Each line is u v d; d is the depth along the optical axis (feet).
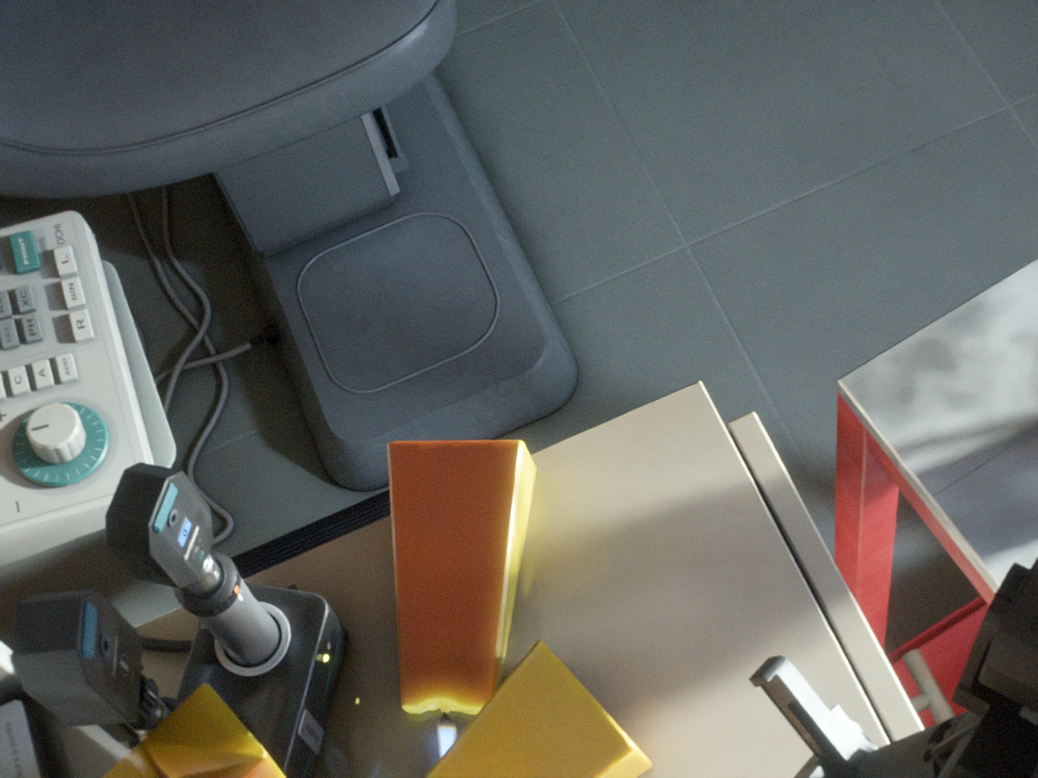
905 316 6.293
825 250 6.462
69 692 2.474
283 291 6.462
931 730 2.484
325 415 6.201
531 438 6.285
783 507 3.383
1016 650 2.160
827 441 6.117
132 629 2.645
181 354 6.655
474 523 3.308
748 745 3.176
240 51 5.101
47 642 2.433
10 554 3.920
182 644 3.371
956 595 5.802
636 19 7.066
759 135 6.731
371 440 6.134
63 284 4.143
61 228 4.242
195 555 2.827
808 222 6.526
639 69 6.952
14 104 5.050
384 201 6.525
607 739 3.048
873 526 4.046
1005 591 2.208
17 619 2.455
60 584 4.372
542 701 3.108
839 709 2.661
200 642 3.233
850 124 6.694
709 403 3.496
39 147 5.051
